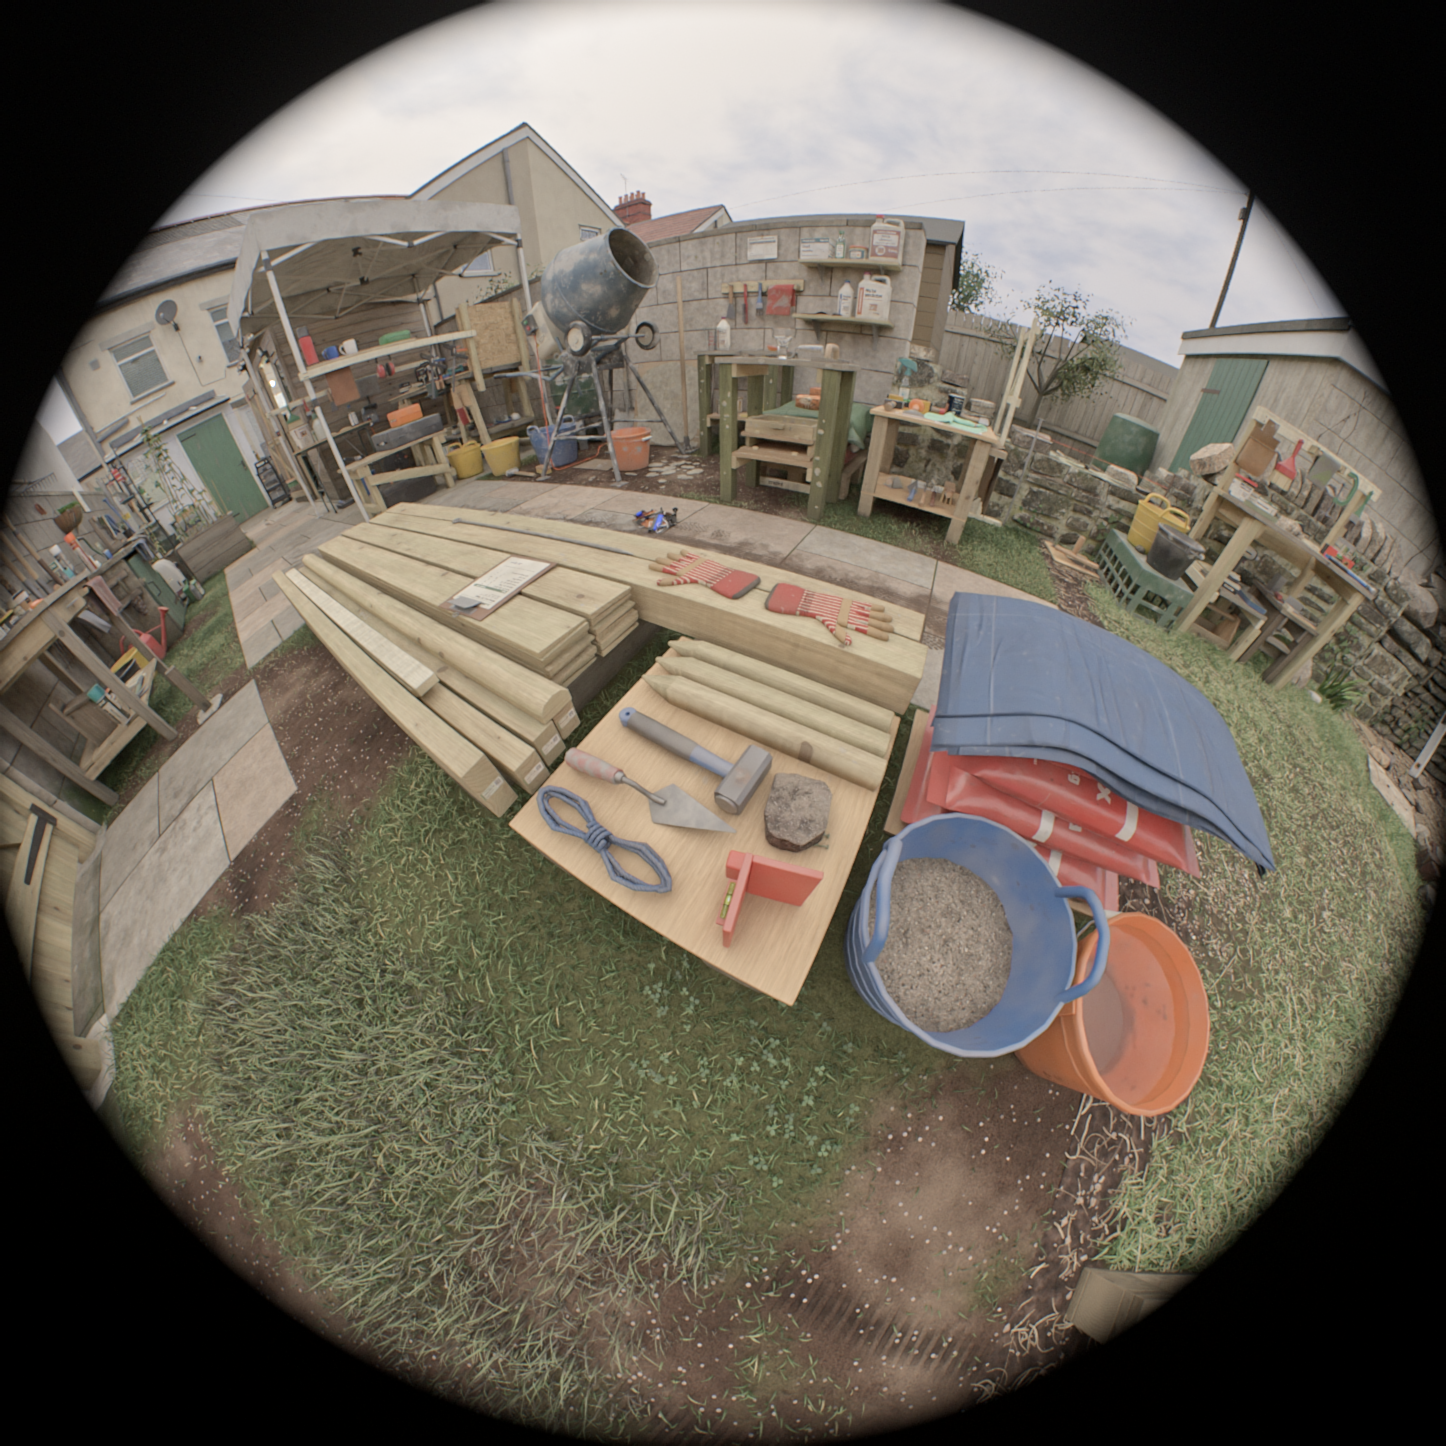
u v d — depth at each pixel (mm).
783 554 1459
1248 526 774
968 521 1807
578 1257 258
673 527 1652
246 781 762
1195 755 340
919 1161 344
